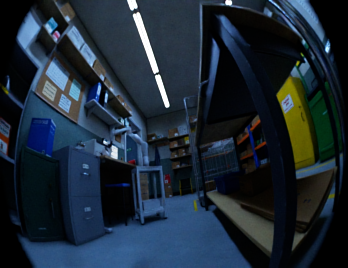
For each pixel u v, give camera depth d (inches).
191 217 50.72
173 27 71.92
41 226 9.35
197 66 111.01
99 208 34.46
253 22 9.79
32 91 17.51
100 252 19.52
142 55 90.69
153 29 71.10
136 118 147.76
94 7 39.65
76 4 28.75
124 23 60.61
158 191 156.92
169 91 141.63
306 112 29.76
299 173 31.61
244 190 29.94
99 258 16.62
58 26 22.10
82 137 54.26
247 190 27.60
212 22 10.71
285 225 3.33
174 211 68.64
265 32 10.06
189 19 66.40
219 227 31.65
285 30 7.83
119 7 48.34
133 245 27.53
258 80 6.30
